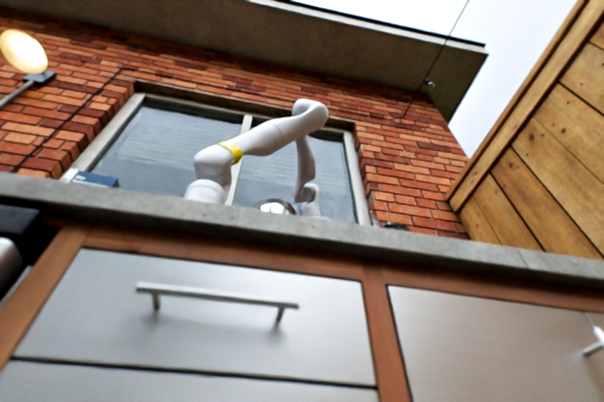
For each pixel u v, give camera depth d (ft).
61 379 1.177
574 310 1.904
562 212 3.719
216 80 7.506
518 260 1.957
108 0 8.046
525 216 4.210
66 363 1.240
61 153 4.819
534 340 1.681
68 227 1.641
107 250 1.598
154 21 8.335
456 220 5.468
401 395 1.365
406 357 1.481
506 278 1.969
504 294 1.875
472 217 5.203
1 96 5.523
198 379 1.257
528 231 4.125
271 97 7.428
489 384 1.467
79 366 1.258
